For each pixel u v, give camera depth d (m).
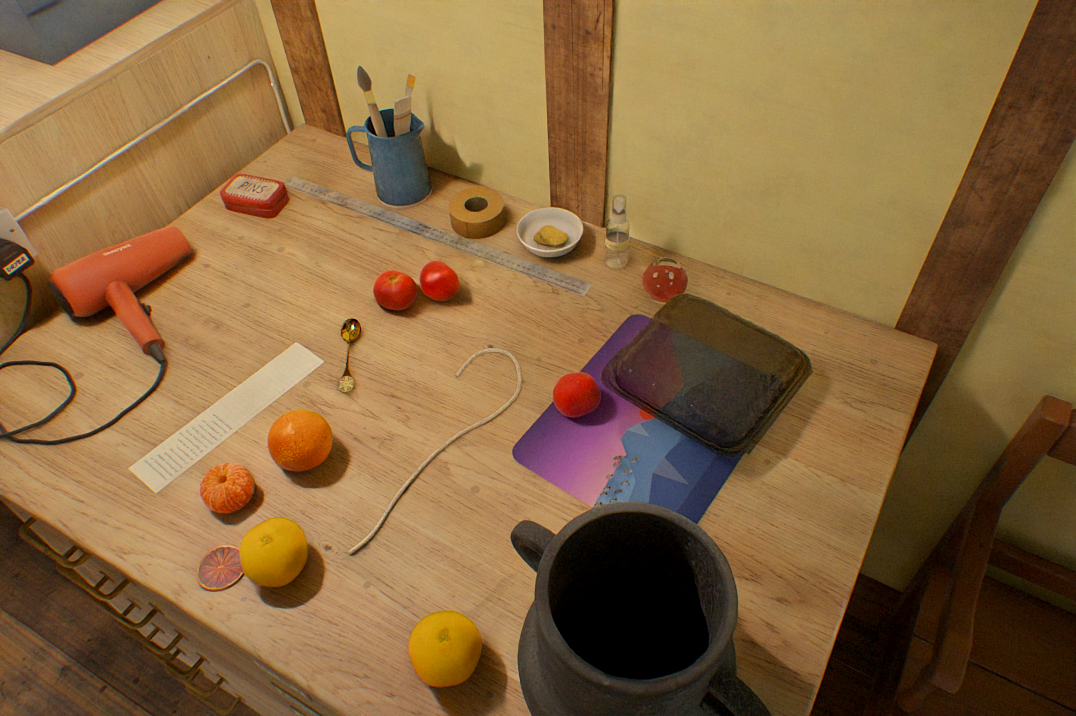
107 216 1.335
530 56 1.215
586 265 1.314
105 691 1.745
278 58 1.512
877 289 1.186
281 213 1.418
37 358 1.211
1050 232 1.001
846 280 1.202
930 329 1.177
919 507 1.464
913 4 0.903
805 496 1.029
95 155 1.278
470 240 1.359
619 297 1.265
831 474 1.049
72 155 1.245
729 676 0.705
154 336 1.193
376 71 1.403
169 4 1.369
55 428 1.127
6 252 1.144
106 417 1.137
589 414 1.117
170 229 1.308
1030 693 1.294
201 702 1.724
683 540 0.772
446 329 1.230
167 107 1.359
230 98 1.465
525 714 0.866
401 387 1.159
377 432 1.109
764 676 0.886
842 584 0.952
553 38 1.162
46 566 1.937
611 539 0.807
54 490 1.062
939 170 1.017
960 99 0.947
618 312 1.245
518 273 1.306
